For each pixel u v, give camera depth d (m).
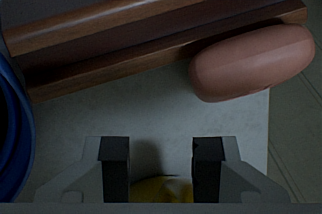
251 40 0.277
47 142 0.370
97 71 0.298
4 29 0.279
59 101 0.353
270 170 0.578
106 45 0.304
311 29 0.777
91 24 0.281
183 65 0.357
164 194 0.348
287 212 0.146
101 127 0.372
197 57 0.281
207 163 0.183
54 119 0.360
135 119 0.375
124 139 0.193
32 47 0.282
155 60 0.302
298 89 0.677
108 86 0.354
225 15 0.309
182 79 0.364
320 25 0.783
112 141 0.192
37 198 0.163
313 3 0.831
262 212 0.146
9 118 0.341
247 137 0.407
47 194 0.165
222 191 0.186
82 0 0.286
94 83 0.303
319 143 0.602
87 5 0.281
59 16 0.279
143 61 0.301
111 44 0.304
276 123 0.633
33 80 0.302
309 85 0.681
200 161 0.182
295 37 0.274
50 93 0.300
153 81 0.360
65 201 0.162
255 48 0.274
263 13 0.307
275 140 0.612
